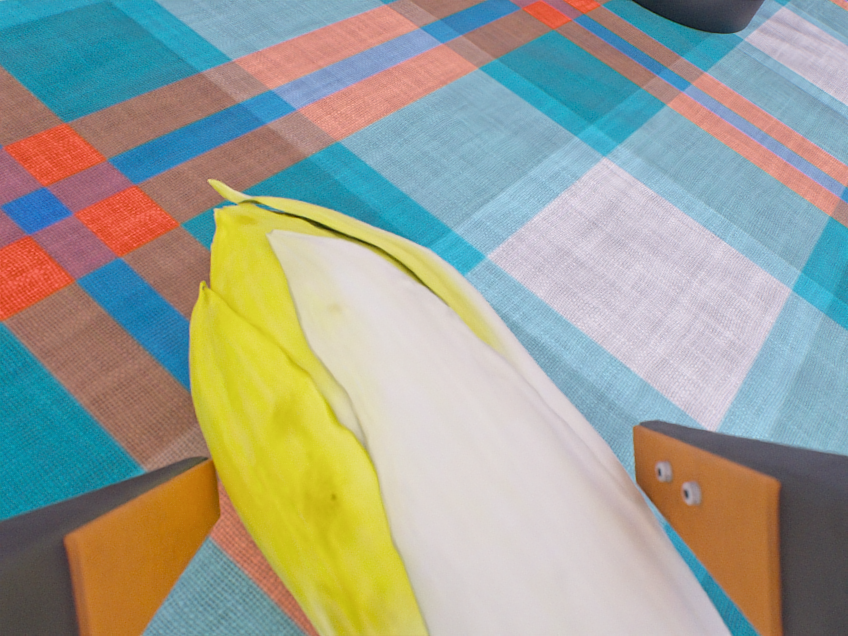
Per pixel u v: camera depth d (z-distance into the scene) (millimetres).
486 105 222
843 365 192
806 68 316
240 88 193
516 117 222
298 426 87
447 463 81
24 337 130
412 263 104
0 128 160
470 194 192
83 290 140
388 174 188
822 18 365
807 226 231
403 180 188
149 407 129
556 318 172
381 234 109
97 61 184
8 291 135
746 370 180
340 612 82
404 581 78
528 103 229
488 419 83
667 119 249
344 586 82
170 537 83
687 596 80
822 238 229
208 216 161
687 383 171
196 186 166
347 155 188
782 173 249
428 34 239
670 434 89
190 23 206
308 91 201
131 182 161
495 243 183
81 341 133
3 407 121
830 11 376
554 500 78
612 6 296
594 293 181
